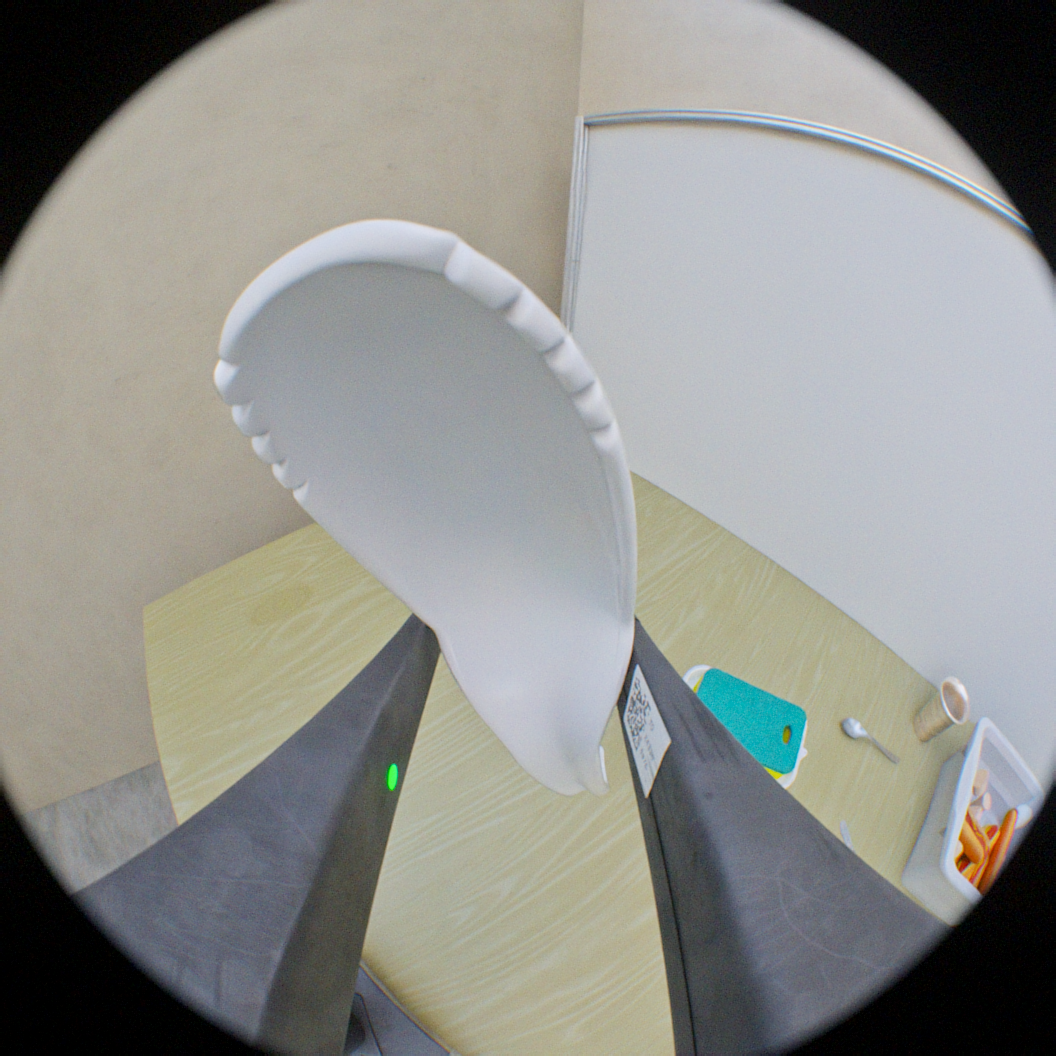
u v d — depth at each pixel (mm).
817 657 452
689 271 508
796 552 561
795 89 247
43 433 303
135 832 530
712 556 605
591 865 278
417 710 76
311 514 55
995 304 159
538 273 859
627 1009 148
